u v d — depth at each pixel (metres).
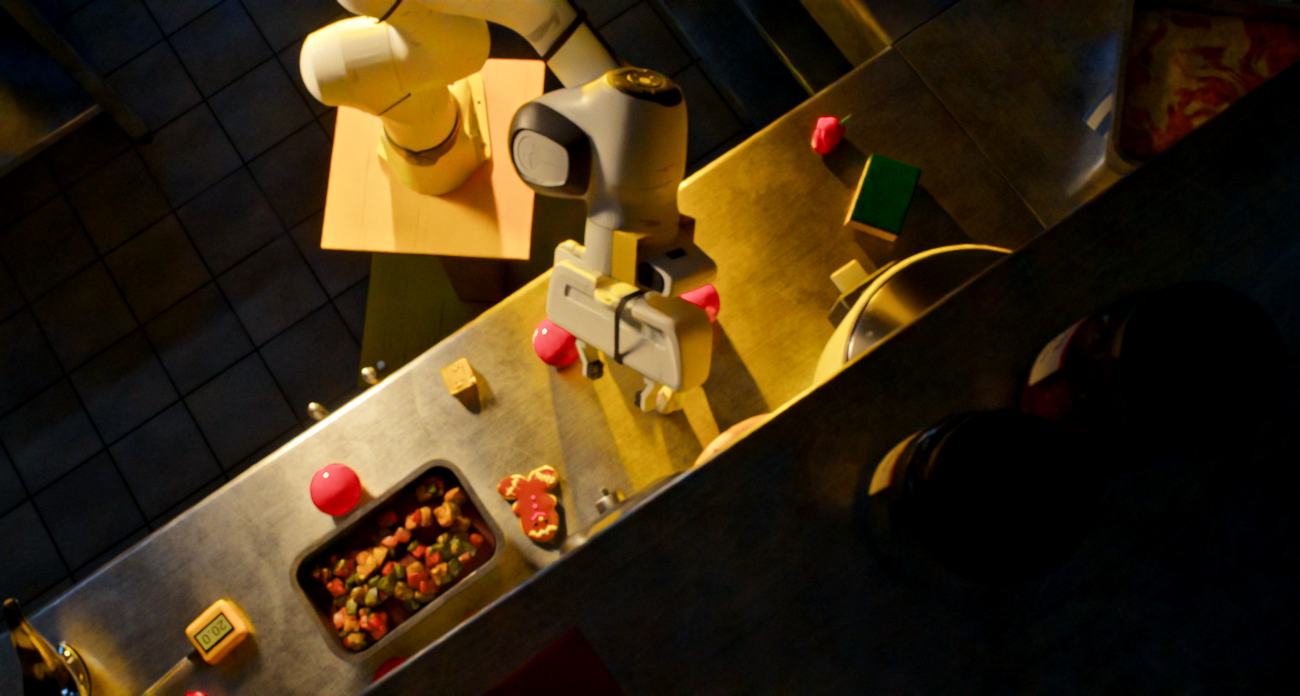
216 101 2.699
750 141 1.600
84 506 2.507
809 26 2.111
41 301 2.626
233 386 2.536
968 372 0.667
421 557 1.465
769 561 0.654
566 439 1.529
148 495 2.498
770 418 0.672
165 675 1.495
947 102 1.584
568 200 2.545
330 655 1.495
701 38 2.426
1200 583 0.629
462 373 1.543
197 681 1.504
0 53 2.514
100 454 2.530
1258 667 0.617
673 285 1.018
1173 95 1.505
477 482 1.527
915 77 1.596
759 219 1.572
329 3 2.729
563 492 1.513
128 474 2.513
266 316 2.565
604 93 1.004
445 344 1.575
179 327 2.580
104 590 1.543
